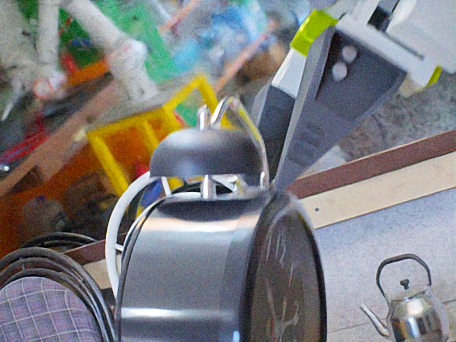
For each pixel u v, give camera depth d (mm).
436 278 2094
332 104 376
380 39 378
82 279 2387
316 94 374
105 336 2281
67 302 2279
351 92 377
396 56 378
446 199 2062
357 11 388
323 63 371
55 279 2420
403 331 1890
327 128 377
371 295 2159
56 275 2324
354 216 2085
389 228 2122
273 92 477
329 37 371
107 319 2271
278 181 383
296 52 501
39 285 2304
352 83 378
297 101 388
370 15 378
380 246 2136
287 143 383
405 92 397
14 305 2339
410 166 2021
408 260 2114
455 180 1986
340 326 2199
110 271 2259
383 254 2135
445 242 2075
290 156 381
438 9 364
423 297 1900
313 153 380
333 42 379
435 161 1997
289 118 478
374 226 2135
